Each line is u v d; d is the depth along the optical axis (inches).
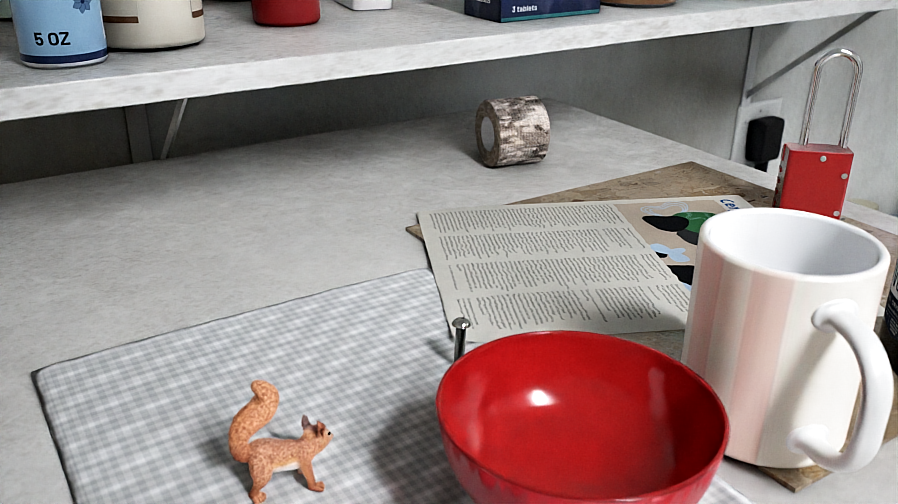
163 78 20.71
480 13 28.29
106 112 35.32
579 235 25.15
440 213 26.72
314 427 14.87
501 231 25.37
